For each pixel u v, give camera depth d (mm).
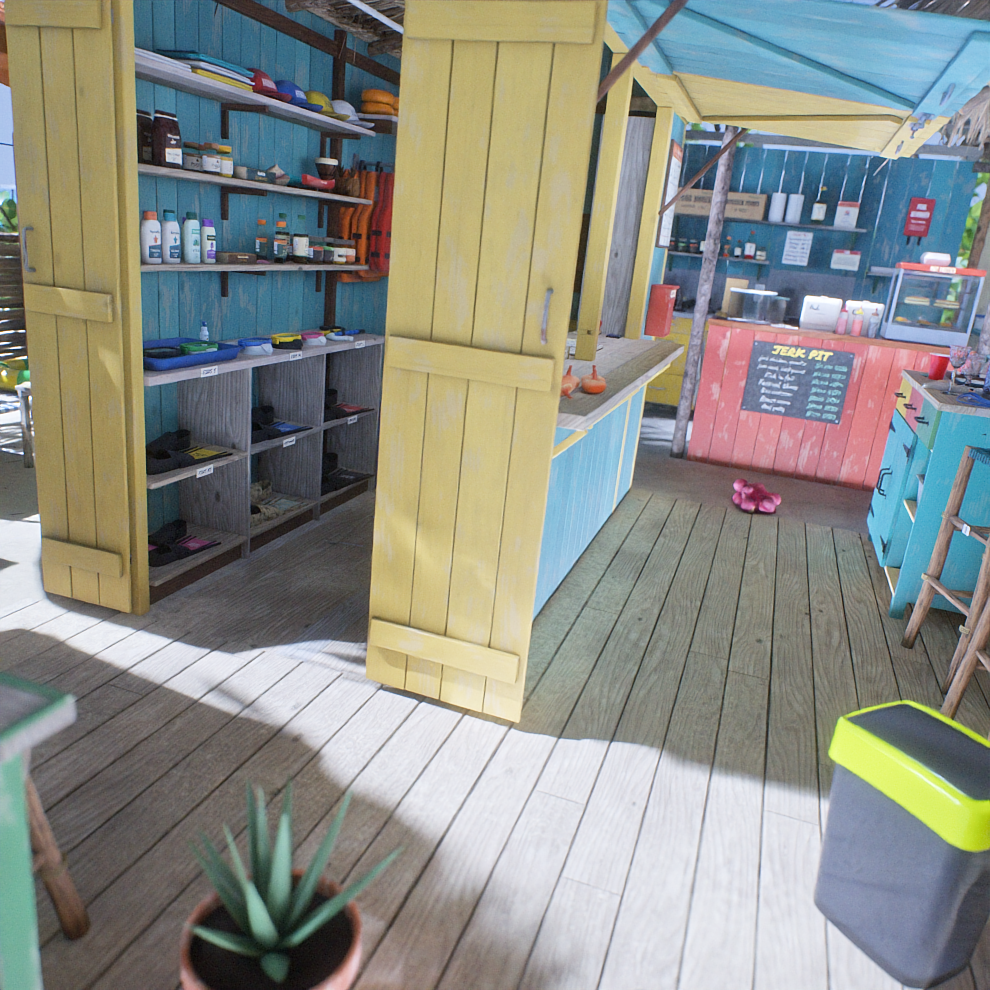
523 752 2276
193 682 2447
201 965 1284
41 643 2573
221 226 3328
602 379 2519
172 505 3363
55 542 2747
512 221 2007
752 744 2424
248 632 2771
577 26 1831
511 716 2357
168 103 2934
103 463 2625
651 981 1602
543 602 3138
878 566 4018
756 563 3890
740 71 2602
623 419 4136
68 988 1467
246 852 1819
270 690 2447
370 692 2491
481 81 1951
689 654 2934
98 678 2417
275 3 3386
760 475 5522
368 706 2416
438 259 2096
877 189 6792
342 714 2365
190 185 3116
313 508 3845
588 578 3512
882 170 6747
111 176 2352
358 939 1333
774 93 2827
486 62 1936
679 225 7355
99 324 2494
